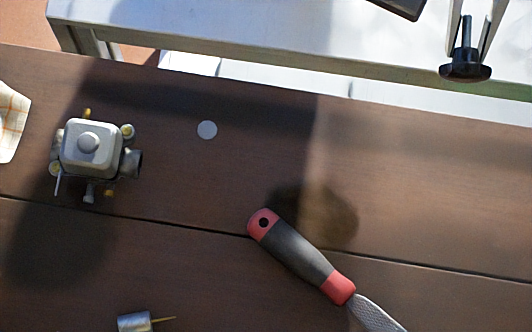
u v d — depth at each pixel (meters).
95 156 0.879
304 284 0.951
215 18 1.002
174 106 0.985
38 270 0.951
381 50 0.996
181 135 0.980
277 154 0.976
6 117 0.968
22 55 0.995
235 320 0.944
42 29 1.952
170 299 0.947
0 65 0.993
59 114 0.983
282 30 1.000
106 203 0.965
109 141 0.881
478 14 1.005
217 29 0.999
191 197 0.967
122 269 0.953
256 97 0.988
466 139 0.981
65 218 0.961
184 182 0.970
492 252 0.958
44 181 0.969
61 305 0.945
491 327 0.943
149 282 0.950
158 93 0.987
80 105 0.985
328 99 0.988
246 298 0.948
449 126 0.984
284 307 0.947
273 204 0.965
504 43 0.999
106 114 0.983
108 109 0.984
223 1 1.005
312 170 0.973
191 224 0.962
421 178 0.973
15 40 1.947
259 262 0.955
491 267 0.955
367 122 0.983
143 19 1.001
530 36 1.000
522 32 1.001
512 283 0.952
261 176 0.972
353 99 0.989
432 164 0.976
